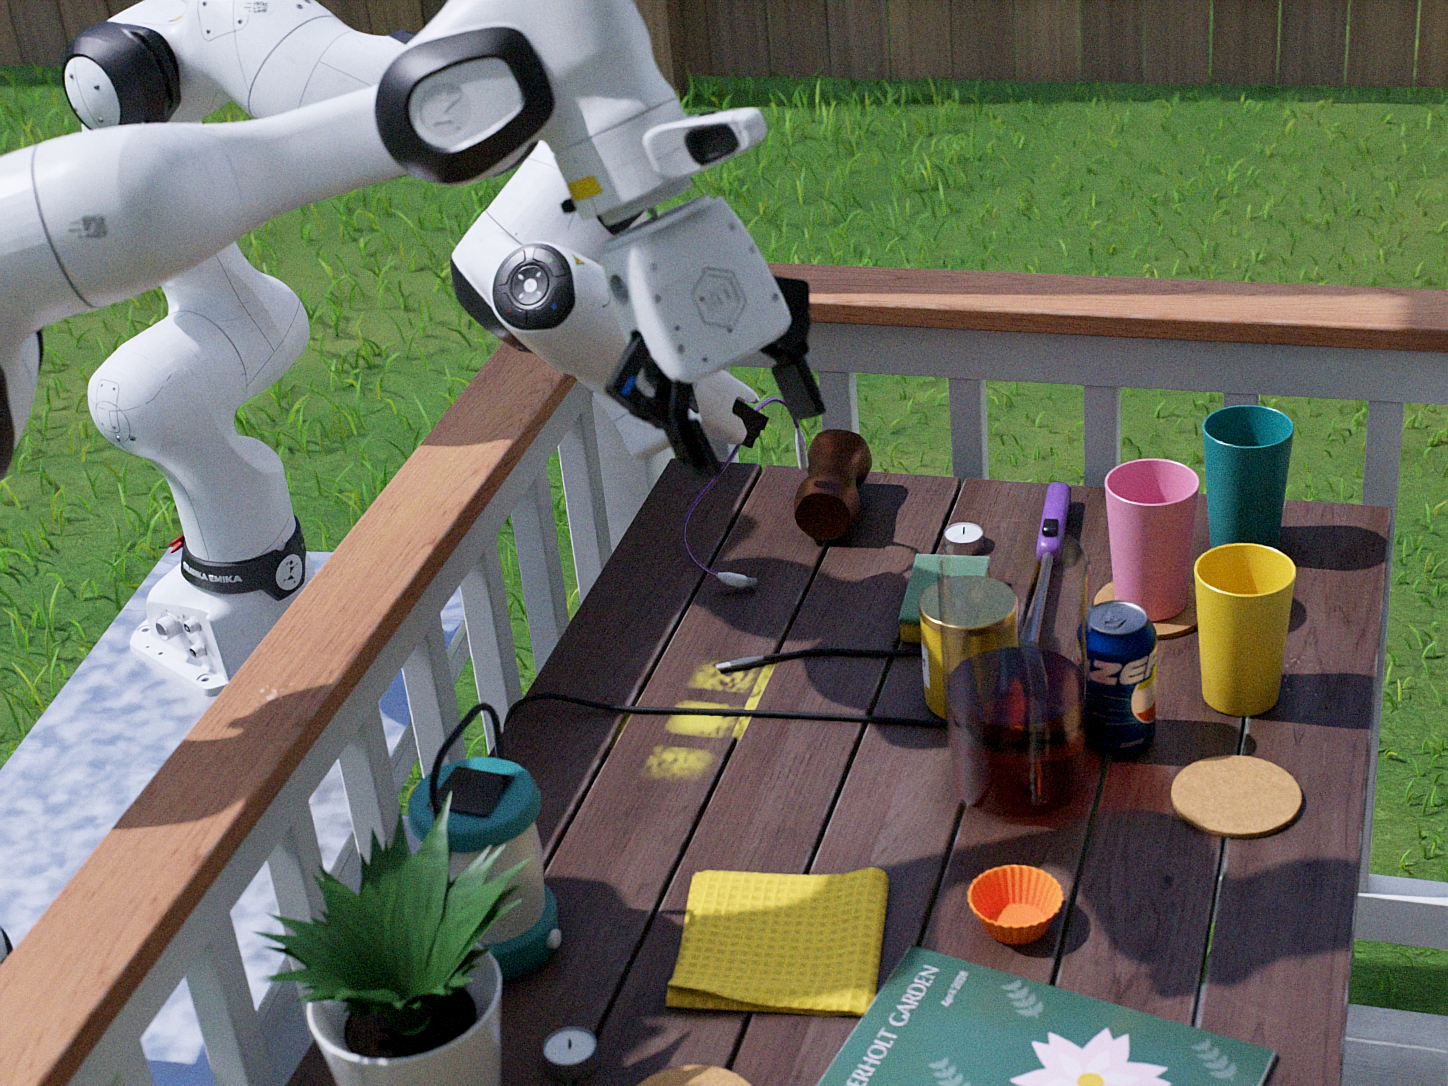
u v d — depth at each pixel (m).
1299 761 1.820
